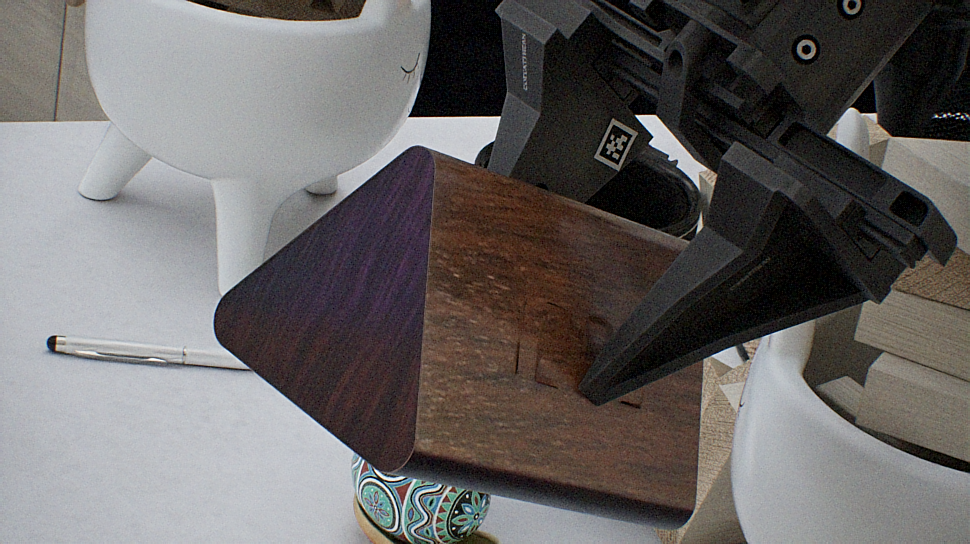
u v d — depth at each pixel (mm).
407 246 655
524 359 676
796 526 814
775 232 696
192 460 958
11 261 1073
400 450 643
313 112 1036
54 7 2380
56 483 929
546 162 744
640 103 1637
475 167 670
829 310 701
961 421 790
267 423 991
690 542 950
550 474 682
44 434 957
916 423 796
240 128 1034
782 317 699
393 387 648
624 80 746
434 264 650
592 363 700
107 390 993
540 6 744
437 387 648
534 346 680
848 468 795
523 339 677
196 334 1044
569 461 688
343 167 1071
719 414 916
